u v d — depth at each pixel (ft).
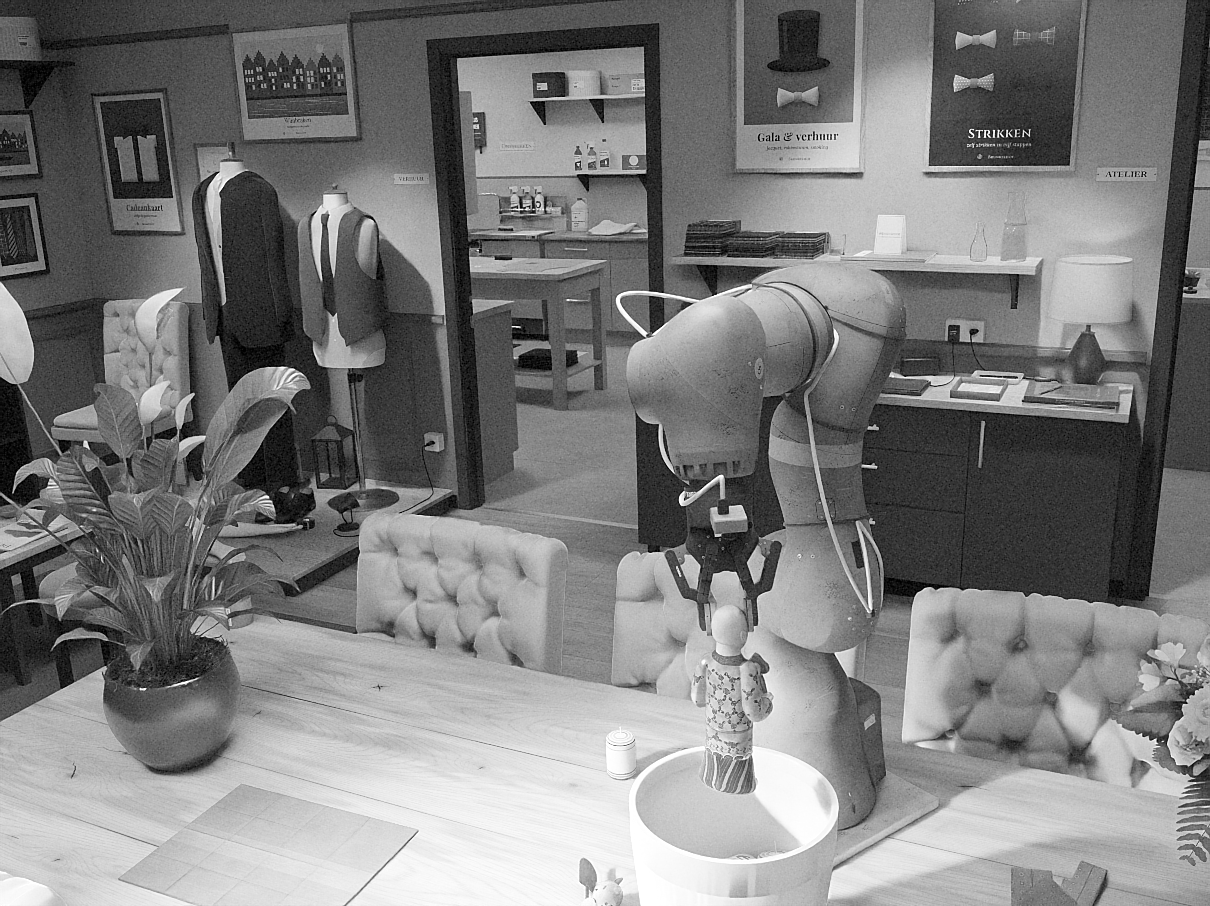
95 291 20.924
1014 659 6.705
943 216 14.109
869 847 5.641
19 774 6.521
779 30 14.321
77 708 7.262
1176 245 13.035
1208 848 4.145
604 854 5.660
